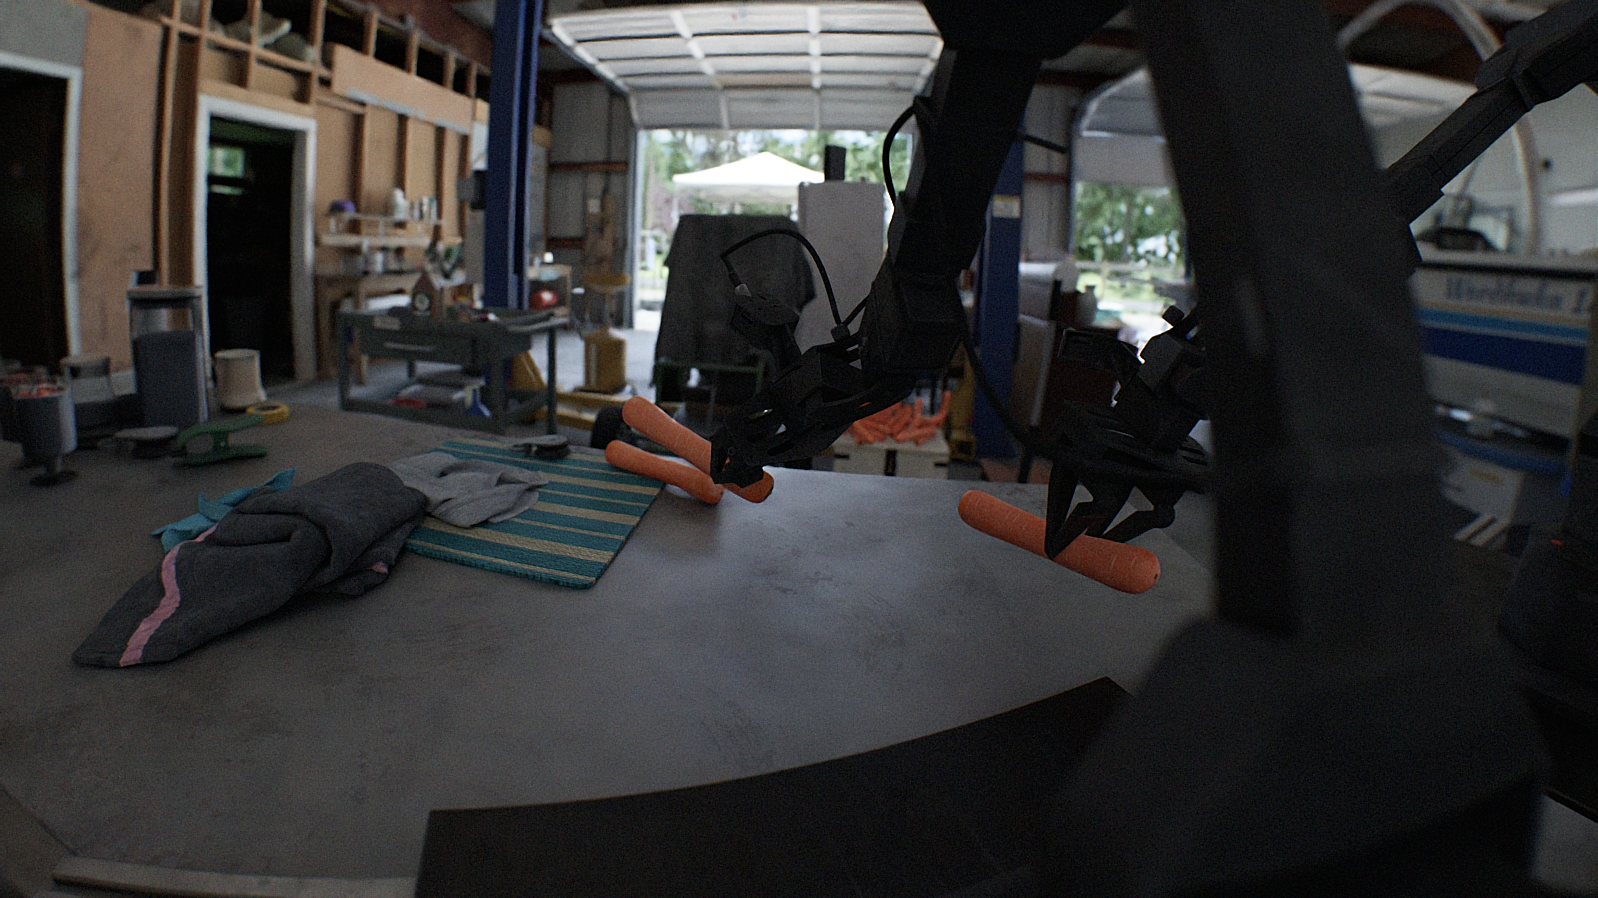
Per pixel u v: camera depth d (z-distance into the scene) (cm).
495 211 370.8
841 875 19.0
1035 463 312.7
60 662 27.3
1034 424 197.3
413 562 48.2
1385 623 6.7
